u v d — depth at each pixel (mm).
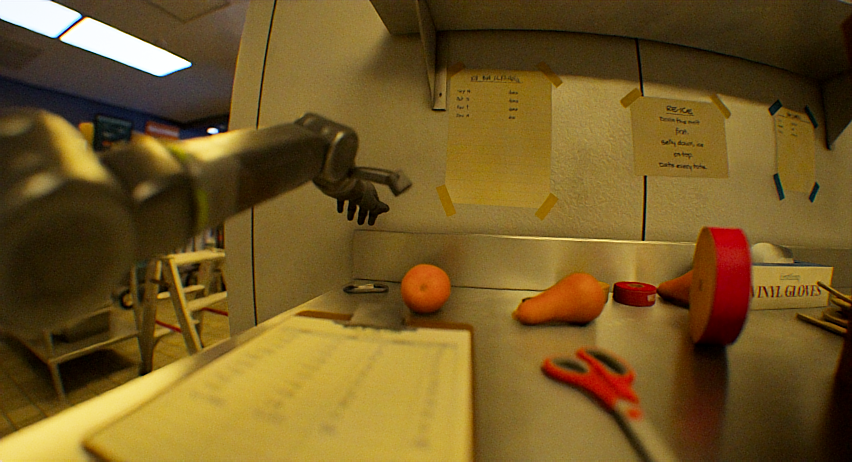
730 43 463
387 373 257
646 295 463
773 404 161
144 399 167
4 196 67
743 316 238
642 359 281
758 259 438
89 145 2902
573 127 587
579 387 236
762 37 404
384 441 169
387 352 299
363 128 657
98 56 1949
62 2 1150
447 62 622
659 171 557
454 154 624
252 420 171
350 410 199
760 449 123
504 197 612
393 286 601
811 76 455
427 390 232
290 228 696
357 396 217
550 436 180
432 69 589
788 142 491
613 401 198
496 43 604
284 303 708
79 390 1091
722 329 255
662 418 181
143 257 165
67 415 121
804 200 492
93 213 108
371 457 154
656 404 200
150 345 1388
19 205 71
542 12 516
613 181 579
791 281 372
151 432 133
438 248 615
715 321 256
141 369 1368
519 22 559
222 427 157
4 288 71
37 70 1786
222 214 229
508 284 596
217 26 2007
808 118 473
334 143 346
